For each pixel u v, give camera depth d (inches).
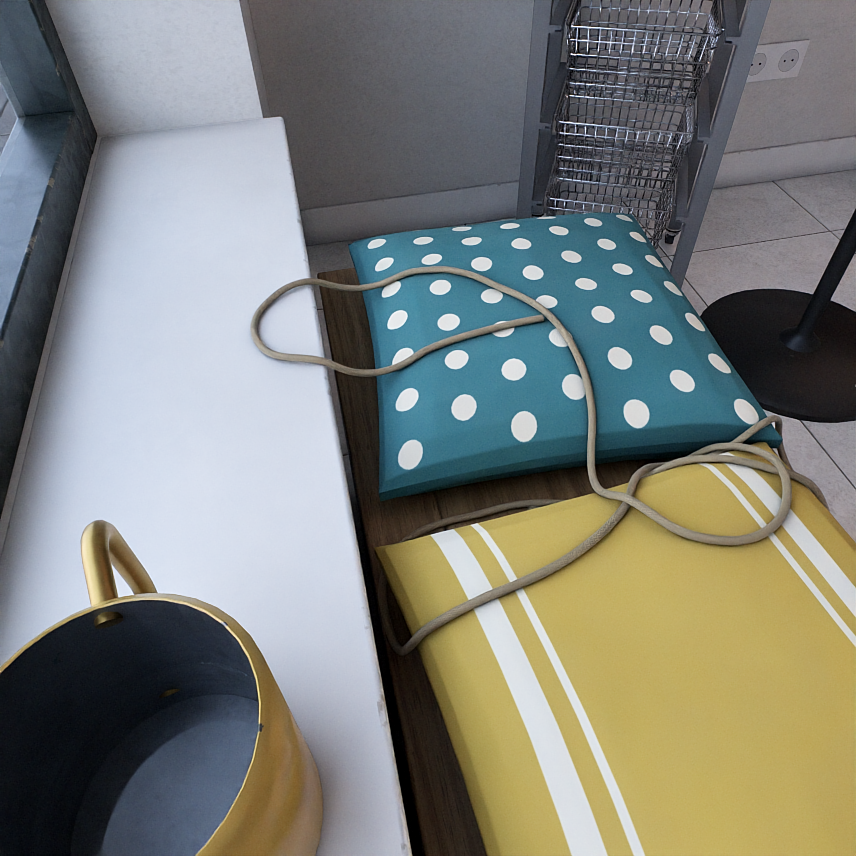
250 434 21.14
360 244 31.07
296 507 19.22
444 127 61.62
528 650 16.83
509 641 17.06
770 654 16.39
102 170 33.05
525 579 17.94
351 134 60.23
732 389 23.63
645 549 18.53
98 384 22.82
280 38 53.45
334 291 32.58
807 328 52.42
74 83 33.08
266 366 23.24
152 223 29.65
